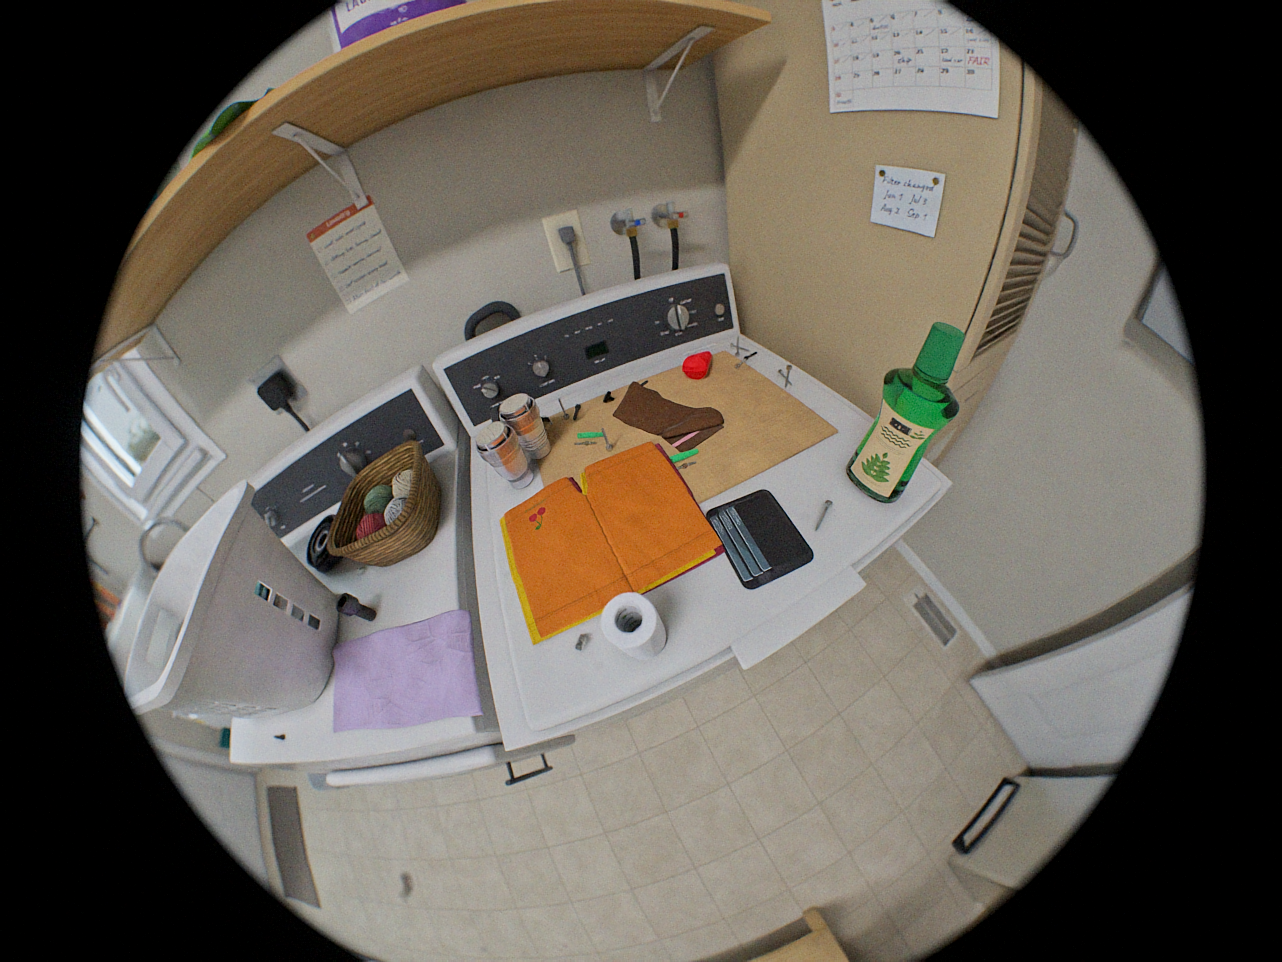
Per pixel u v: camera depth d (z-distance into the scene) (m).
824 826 0.546
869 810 0.535
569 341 0.571
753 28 0.178
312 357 0.437
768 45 0.222
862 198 0.312
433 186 0.363
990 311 0.251
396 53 0.102
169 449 0.282
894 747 0.649
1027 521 0.535
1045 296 0.318
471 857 0.561
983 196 0.163
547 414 0.544
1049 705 0.348
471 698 0.266
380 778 0.301
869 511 0.312
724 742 0.812
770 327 0.676
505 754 0.374
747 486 0.368
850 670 0.871
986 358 0.359
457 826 0.643
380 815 0.619
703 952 0.300
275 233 0.253
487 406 0.572
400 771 0.315
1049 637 0.455
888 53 0.118
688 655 0.255
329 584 0.394
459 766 0.332
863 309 0.426
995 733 0.518
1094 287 0.195
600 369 0.620
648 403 0.498
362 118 0.186
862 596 1.034
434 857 0.536
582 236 0.543
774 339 0.684
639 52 0.256
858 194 0.313
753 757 0.760
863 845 0.458
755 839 0.571
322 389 0.488
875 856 0.415
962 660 0.746
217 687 0.116
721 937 0.336
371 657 0.301
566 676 0.257
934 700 0.699
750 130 0.389
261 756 0.173
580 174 0.453
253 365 0.362
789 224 0.465
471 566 0.433
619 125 0.402
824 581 0.277
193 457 0.328
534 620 0.293
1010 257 0.190
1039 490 0.484
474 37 0.132
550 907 0.446
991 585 0.689
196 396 0.293
